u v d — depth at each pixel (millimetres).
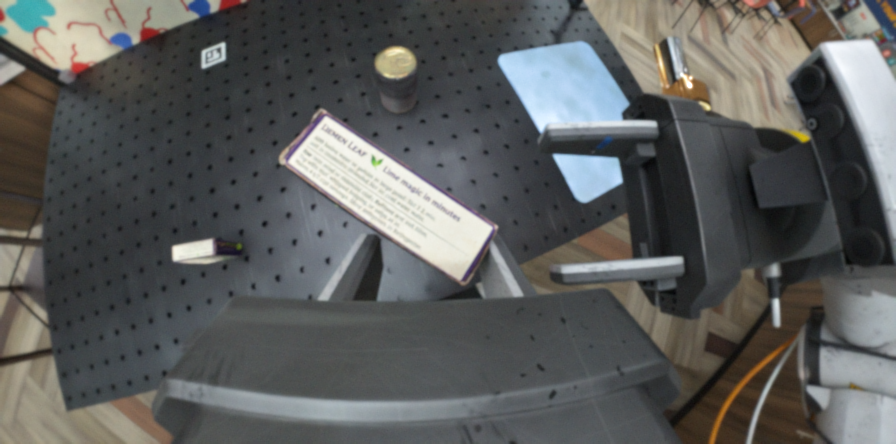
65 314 270
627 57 1837
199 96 427
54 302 267
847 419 114
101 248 319
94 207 330
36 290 538
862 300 113
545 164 529
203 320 344
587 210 523
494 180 499
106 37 358
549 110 560
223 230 386
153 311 324
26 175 496
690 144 98
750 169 93
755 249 88
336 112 474
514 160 517
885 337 107
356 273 78
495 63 569
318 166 87
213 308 353
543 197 510
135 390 281
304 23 509
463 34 575
